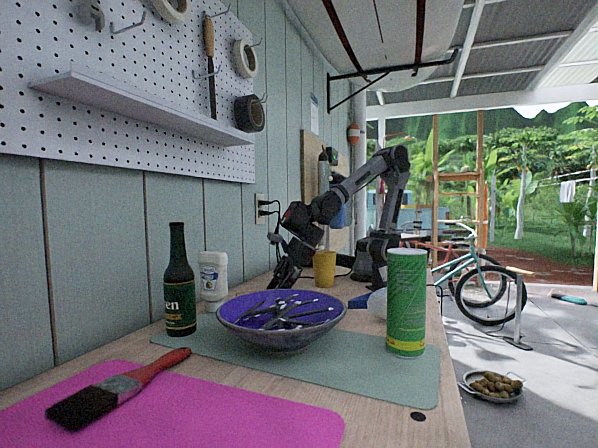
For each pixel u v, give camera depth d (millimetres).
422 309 514
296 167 1536
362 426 359
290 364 502
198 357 531
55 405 354
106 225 590
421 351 519
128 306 638
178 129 709
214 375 474
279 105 1335
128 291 638
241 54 927
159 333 634
